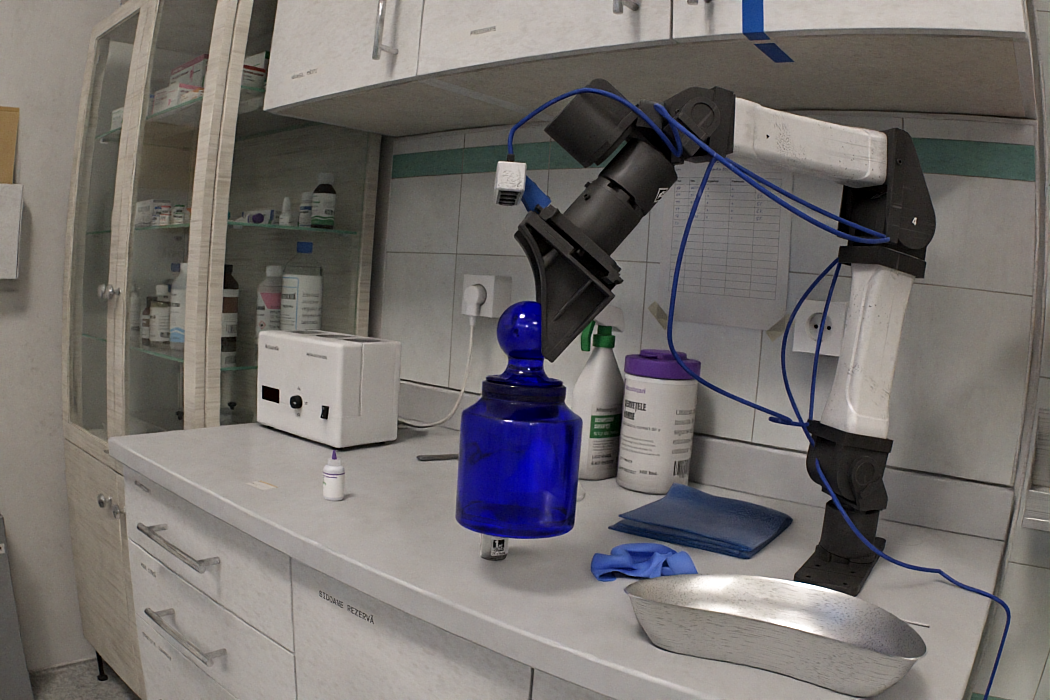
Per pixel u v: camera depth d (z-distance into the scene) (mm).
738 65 863
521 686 652
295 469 1075
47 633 1850
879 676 482
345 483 1027
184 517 1027
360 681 795
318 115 1332
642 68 930
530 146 1333
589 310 680
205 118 1245
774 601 628
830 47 738
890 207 700
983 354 888
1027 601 843
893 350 747
